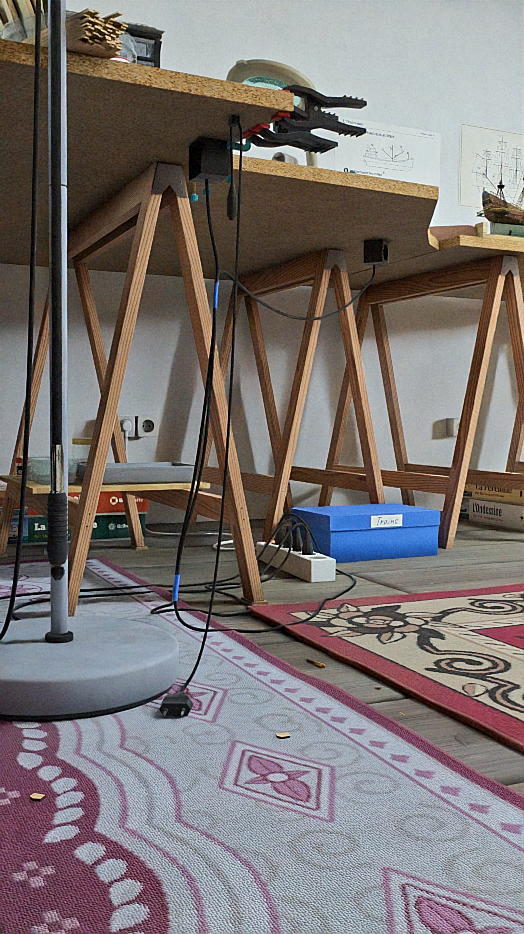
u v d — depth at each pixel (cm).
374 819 73.8
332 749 89.2
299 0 287.5
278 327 290.7
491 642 132.2
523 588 173.3
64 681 96.3
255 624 145.3
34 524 229.7
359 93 298.4
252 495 290.1
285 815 74.4
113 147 140.7
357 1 296.2
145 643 109.5
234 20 278.8
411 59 305.9
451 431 317.3
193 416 280.2
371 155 301.4
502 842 70.0
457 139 315.5
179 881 63.8
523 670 117.7
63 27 105.7
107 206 174.6
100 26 107.3
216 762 85.7
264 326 288.6
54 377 103.5
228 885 63.3
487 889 63.1
